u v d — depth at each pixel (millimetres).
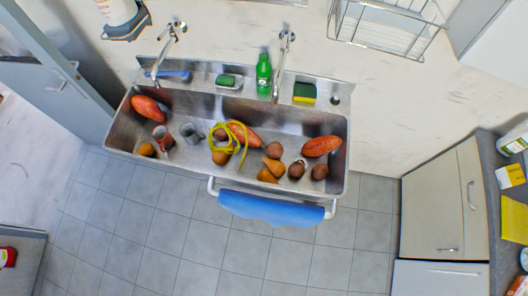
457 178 962
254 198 774
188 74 923
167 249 1470
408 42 490
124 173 1693
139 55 932
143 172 1698
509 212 656
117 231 1507
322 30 667
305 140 1046
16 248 1157
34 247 1319
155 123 1089
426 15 507
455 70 637
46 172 1687
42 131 1869
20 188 1616
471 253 753
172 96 986
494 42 366
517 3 274
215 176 795
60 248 1425
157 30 781
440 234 998
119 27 616
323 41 707
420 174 1321
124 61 990
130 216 1557
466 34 416
